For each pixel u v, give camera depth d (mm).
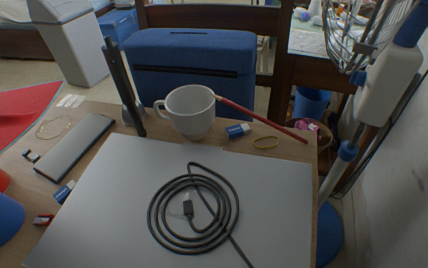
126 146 341
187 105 388
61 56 1687
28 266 218
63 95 1843
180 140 375
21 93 513
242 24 523
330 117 1177
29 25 2081
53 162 338
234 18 516
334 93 1555
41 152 367
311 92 1205
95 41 1751
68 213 262
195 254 230
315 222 270
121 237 243
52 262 220
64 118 432
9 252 248
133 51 428
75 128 394
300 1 970
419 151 547
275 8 475
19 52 2376
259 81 615
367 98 409
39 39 2149
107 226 252
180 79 454
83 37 1628
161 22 566
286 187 283
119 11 2440
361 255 754
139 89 503
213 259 226
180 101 375
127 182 295
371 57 223
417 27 310
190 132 341
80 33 1591
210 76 432
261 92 1710
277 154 347
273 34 522
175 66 432
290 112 1302
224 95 457
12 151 372
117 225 253
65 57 1676
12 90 527
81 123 403
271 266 218
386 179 699
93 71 1831
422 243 478
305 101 1072
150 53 423
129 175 303
